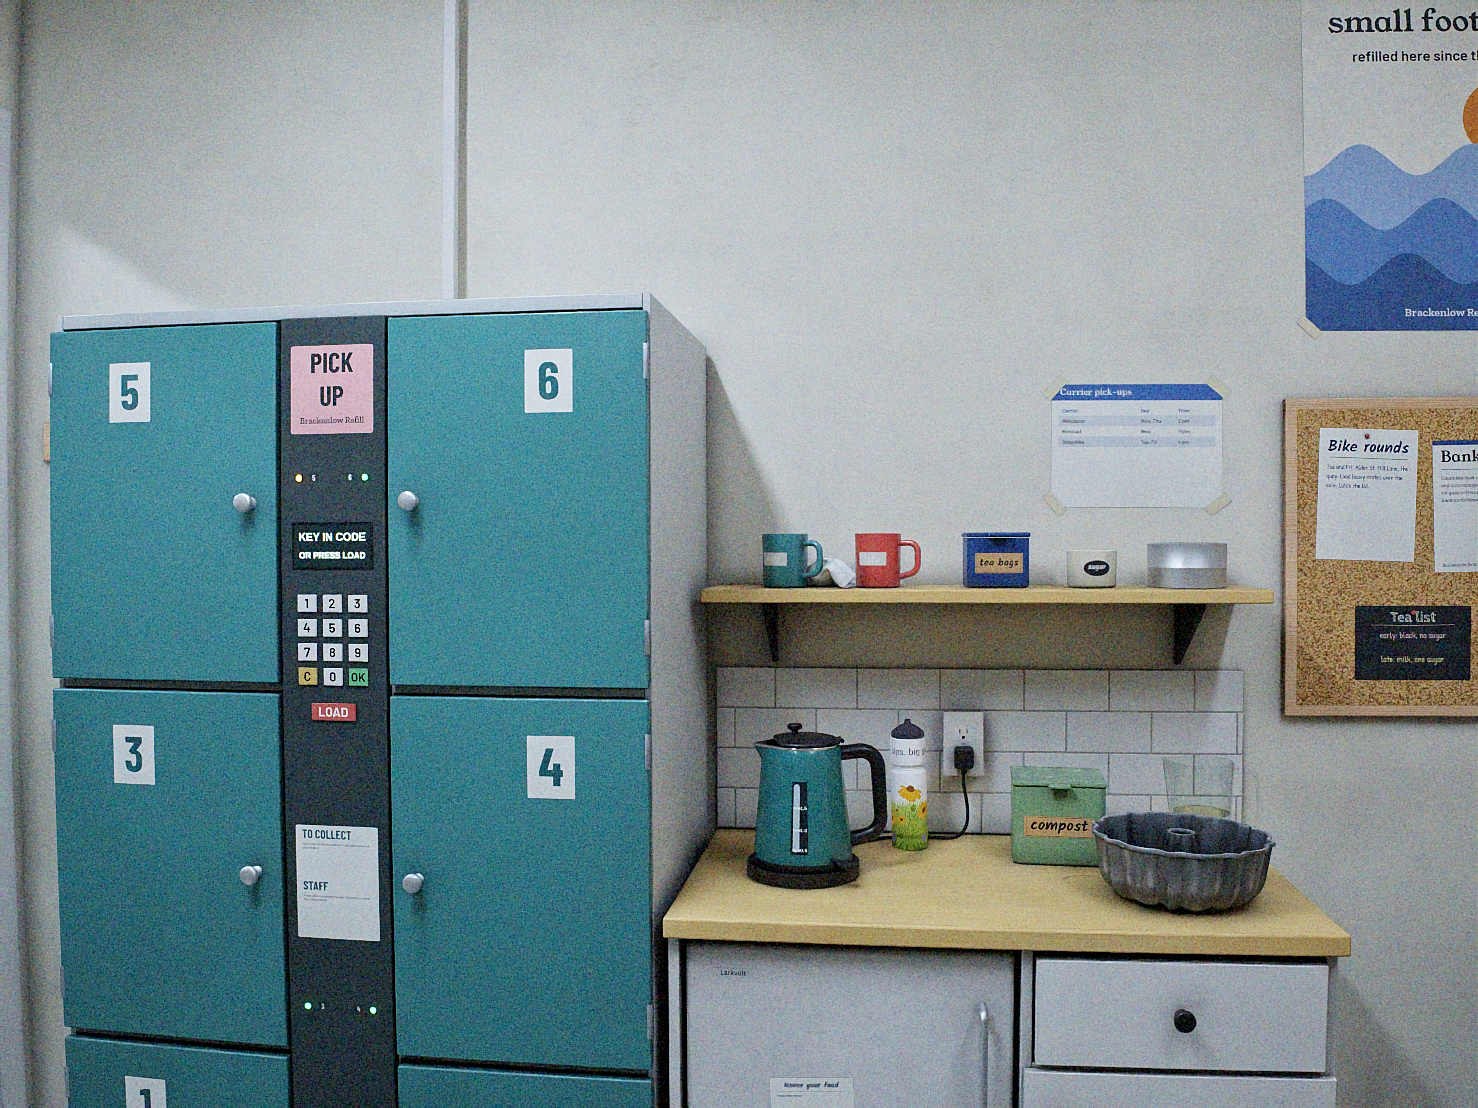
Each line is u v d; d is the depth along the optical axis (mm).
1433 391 2031
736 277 2182
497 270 2238
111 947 1776
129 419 1760
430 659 1703
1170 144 2082
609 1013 1679
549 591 1681
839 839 1835
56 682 2366
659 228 2199
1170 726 2085
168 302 2324
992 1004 1637
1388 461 2023
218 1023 1753
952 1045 1645
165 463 1753
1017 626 2126
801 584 2024
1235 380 2073
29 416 2366
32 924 2381
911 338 2143
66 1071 1789
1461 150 2018
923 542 2145
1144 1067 1588
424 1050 1712
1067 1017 1600
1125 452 2098
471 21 2239
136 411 1758
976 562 1976
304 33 2282
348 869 1726
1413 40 2026
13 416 2365
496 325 1686
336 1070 1733
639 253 2204
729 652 2192
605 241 2212
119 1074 1778
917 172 2138
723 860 1964
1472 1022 2033
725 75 2180
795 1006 1672
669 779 1810
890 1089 1656
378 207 2267
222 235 2308
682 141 2191
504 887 1695
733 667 2181
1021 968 1626
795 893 1780
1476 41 2012
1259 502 2071
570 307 1693
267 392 1729
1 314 2318
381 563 1714
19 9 2353
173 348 1749
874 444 2154
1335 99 2044
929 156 2135
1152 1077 1586
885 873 1882
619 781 1673
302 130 2285
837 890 1793
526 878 1691
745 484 2184
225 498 1740
